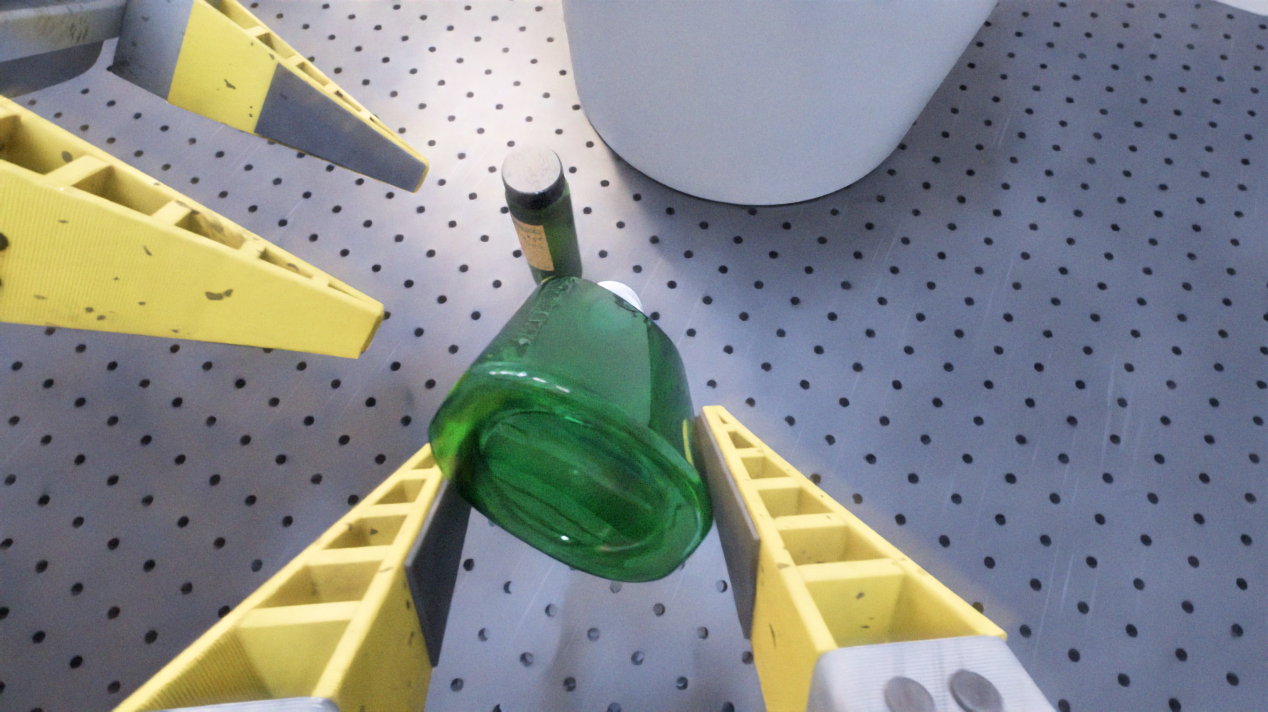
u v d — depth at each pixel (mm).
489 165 392
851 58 265
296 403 329
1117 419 333
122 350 339
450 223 378
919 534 308
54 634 284
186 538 302
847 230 378
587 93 374
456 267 363
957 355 346
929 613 66
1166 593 299
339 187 384
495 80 420
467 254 367
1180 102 423
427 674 81
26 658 281
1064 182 395
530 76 422
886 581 69
